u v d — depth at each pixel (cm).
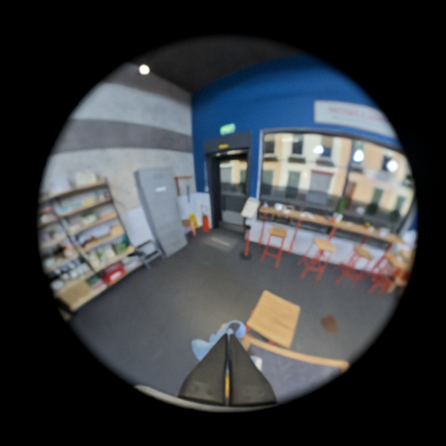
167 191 171.8
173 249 211.7
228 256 211.4
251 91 118.6
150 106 115.4
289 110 110.4
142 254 188.9
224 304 120.7
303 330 76.7
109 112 68.4
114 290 110.0
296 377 12.1
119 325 68.4
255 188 205.1
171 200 184.1
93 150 74.9
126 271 137.0
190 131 216.6
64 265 57.7
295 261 187.0
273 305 61.5
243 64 86.5
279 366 17.0
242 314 107.3
